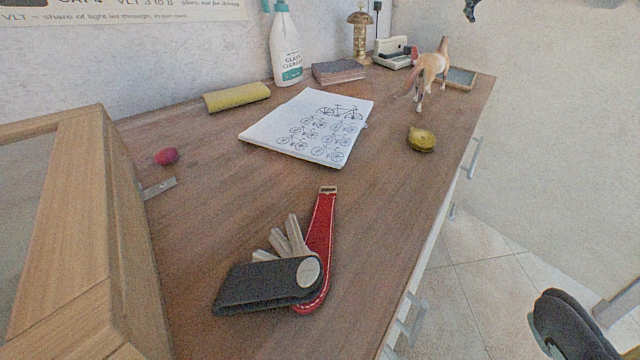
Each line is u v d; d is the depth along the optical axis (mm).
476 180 920
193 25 390
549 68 647
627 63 542
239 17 448
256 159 283
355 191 248
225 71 458
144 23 339
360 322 149
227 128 340
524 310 770
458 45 805
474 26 750
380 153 311
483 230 1031
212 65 434
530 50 665
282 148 286
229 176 255
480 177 904
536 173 756
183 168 261
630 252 647
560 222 751
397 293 165
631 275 662
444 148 332
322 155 278
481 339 695
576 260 752
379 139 342
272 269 157
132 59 339
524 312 764
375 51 717
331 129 334
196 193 232
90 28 298
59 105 295
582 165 663
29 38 262
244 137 300
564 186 711
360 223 214
